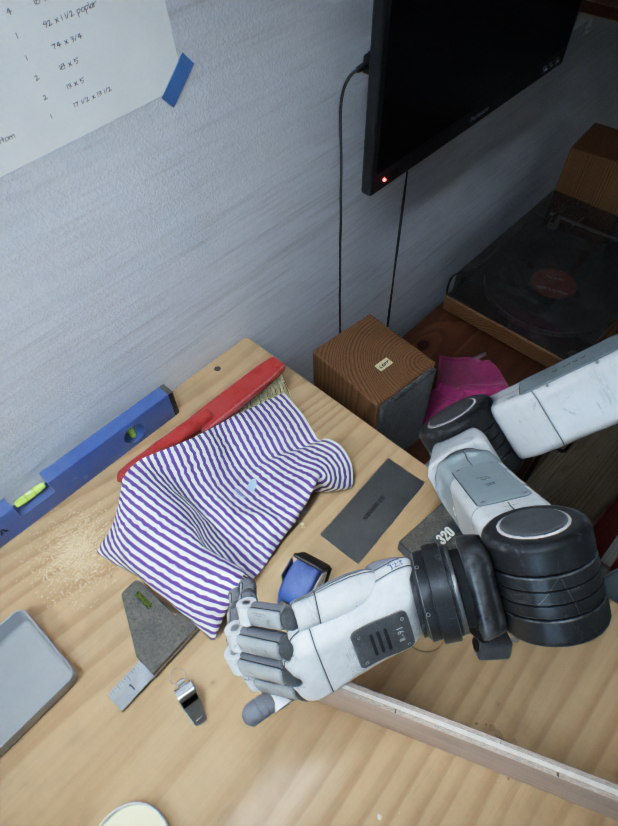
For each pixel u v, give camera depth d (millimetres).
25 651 647
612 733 593
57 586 693
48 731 602
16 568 707
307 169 822
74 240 607
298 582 622
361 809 558
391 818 554
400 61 709
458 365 1248
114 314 704
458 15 745
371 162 788
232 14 599
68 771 581
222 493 741
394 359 957
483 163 1244
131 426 777
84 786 574
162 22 549
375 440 808
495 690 617
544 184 1613
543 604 351
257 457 784
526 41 914
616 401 581
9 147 509
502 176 1361
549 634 354
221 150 686
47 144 531
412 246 1213
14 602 682
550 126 1408
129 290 701
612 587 1320
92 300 668
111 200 613
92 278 651
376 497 754
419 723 516
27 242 570
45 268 600
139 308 729
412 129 811
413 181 1064
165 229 689
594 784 488
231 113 667
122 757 587
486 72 875
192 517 688
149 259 697
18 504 712
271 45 657
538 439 624
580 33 1241
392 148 800
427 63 752
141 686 616
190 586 621
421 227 1194
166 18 550
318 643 358
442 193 1179
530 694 614
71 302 648
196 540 651
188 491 733
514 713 604
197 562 630
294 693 383
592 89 1477
